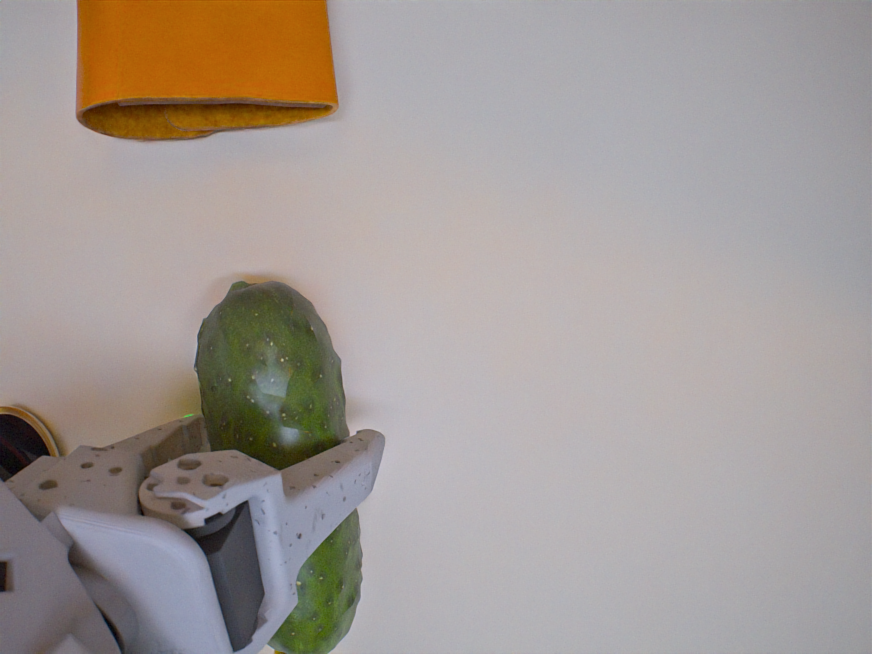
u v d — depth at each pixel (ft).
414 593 0.660
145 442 0.445
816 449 0.963
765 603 0.908
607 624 0.762
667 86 0.835
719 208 0.861
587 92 0.774
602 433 0.759
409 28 0.684
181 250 0.584
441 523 0.675
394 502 0.657
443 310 0.686
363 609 0.637
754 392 0.880
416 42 0.686
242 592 0.306
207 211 0.595
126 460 0.314
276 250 0.621
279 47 0.518
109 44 0.417
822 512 0.978
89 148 0.545
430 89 0.690
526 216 0.729
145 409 0.564
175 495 0.286
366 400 0.650
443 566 0.674
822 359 0.972
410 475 0.665
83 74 0.420
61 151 0.532
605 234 0.771
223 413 0.475
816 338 0.963
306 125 0.636
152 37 0.439
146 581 0.249
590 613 0.751
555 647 0.729
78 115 0.437
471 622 0.685
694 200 0.839
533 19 0.750
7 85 0.507
